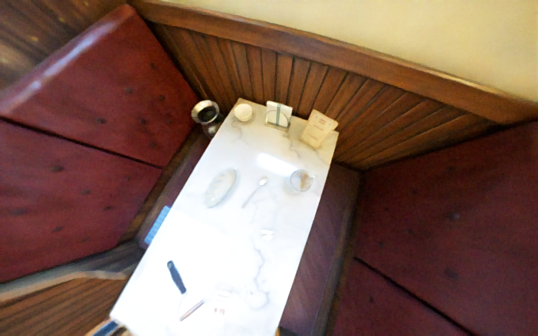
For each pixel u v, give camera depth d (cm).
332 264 67.7
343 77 36.4
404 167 48.7
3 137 25.5
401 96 34.3
